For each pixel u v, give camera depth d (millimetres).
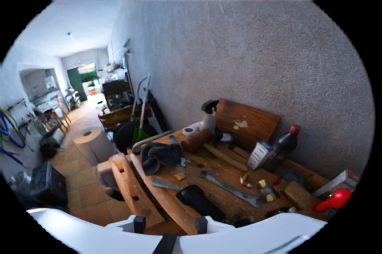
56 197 521
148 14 674
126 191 282
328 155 206
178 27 540
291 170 311
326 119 207
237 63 409
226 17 312
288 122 338
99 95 5555
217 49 445
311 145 271
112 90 2116
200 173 348
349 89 110
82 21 1108
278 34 220
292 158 348
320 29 96
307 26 123
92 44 2869
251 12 225
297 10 105
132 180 325
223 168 360
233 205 227
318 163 244
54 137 1427
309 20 102
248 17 249
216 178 325
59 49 1966
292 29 171
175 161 406
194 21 434
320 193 144
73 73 3813
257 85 387
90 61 3929
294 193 185
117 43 1978
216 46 441
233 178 316
